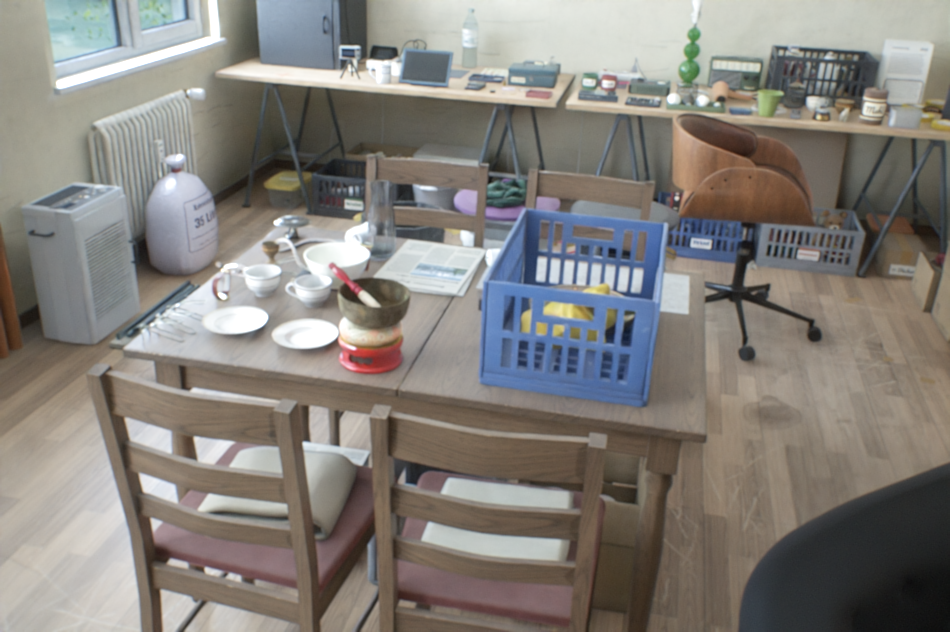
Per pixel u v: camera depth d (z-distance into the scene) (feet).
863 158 16.696
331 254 7.824
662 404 6.135
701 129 12.776
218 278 7.232
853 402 11.243
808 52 16.173
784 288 14.437
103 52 13.697
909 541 5.414
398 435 5.008
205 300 6.964
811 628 4.889
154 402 5.190
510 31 17.121
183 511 5.634
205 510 6.205
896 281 14.891
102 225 11.548
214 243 14.183
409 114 18.195
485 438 4.847
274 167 19.243
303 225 8.539
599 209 10.506
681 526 8.898
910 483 5.746
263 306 7.276
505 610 5.685
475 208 10.404
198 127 16.011
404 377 6.340
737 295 12.785
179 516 5.668
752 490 9.488
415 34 17.525
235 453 7.036
